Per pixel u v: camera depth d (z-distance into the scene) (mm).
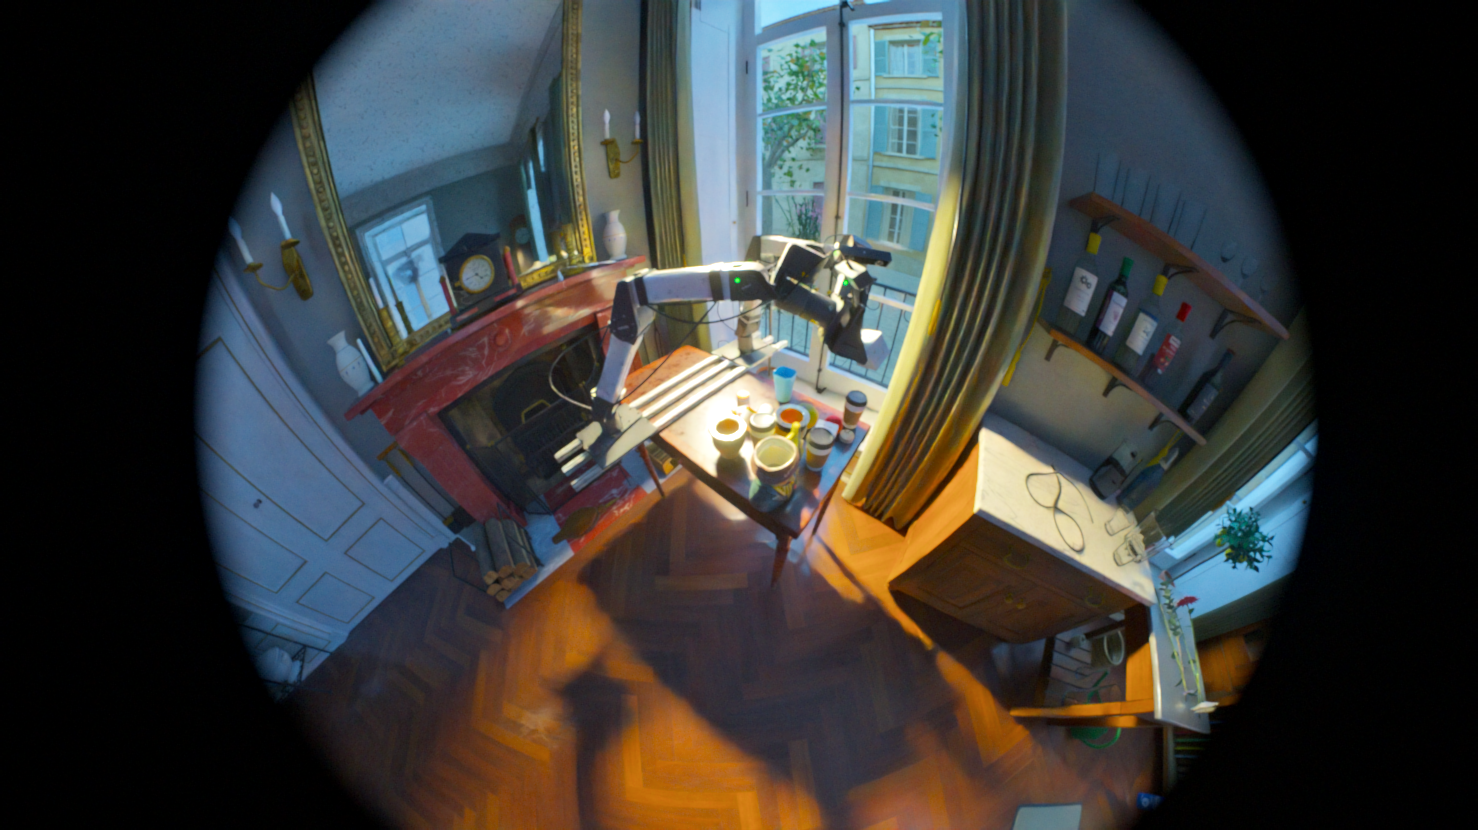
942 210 494
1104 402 412
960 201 423
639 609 941
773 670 765
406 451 556
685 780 353
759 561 1159
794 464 520
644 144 1038
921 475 1043
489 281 611
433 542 815
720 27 403
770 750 483
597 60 403
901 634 824
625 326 455
